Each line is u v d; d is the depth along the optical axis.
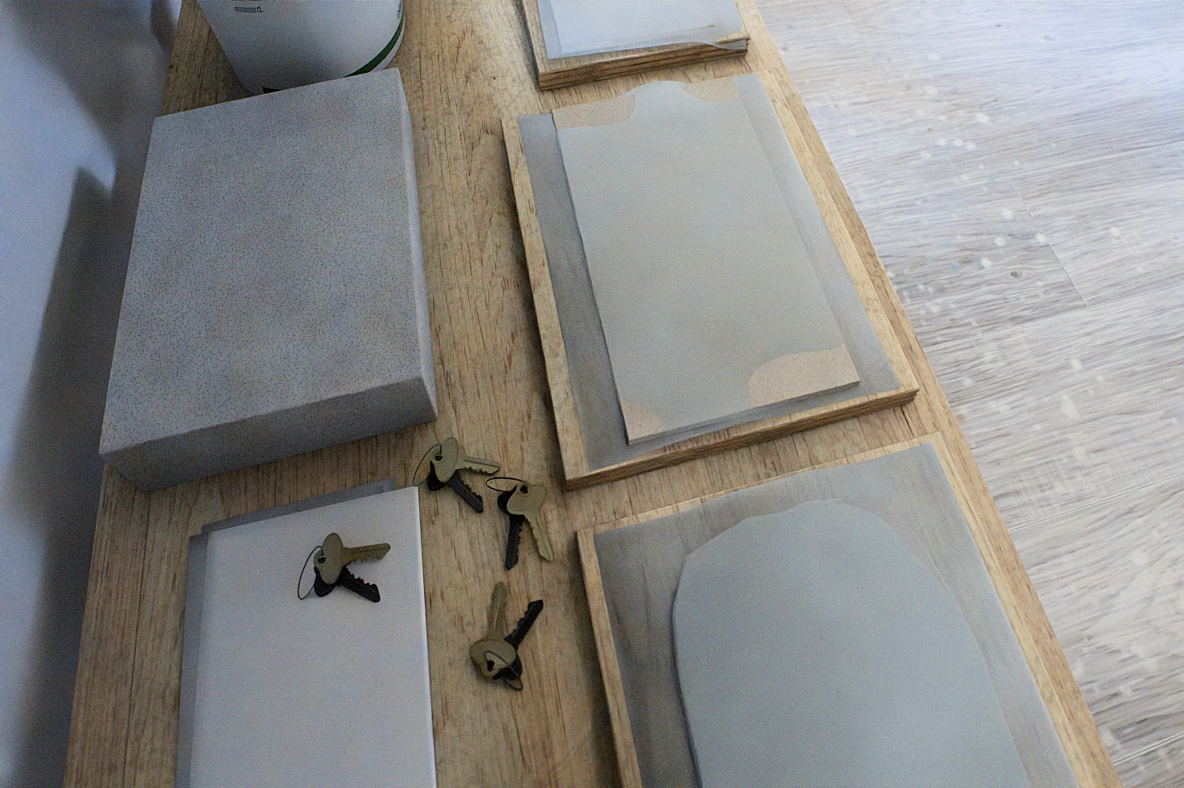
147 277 0.464
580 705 0.389
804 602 0.390
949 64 0.967
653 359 0.464
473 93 0.625
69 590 0.460
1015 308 0.771
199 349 0.437
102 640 0.403
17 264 0.456
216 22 0.562
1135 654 0.597
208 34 0.670
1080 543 0.645
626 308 0.482
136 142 0.648
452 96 0.623
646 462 0.441
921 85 0.945
